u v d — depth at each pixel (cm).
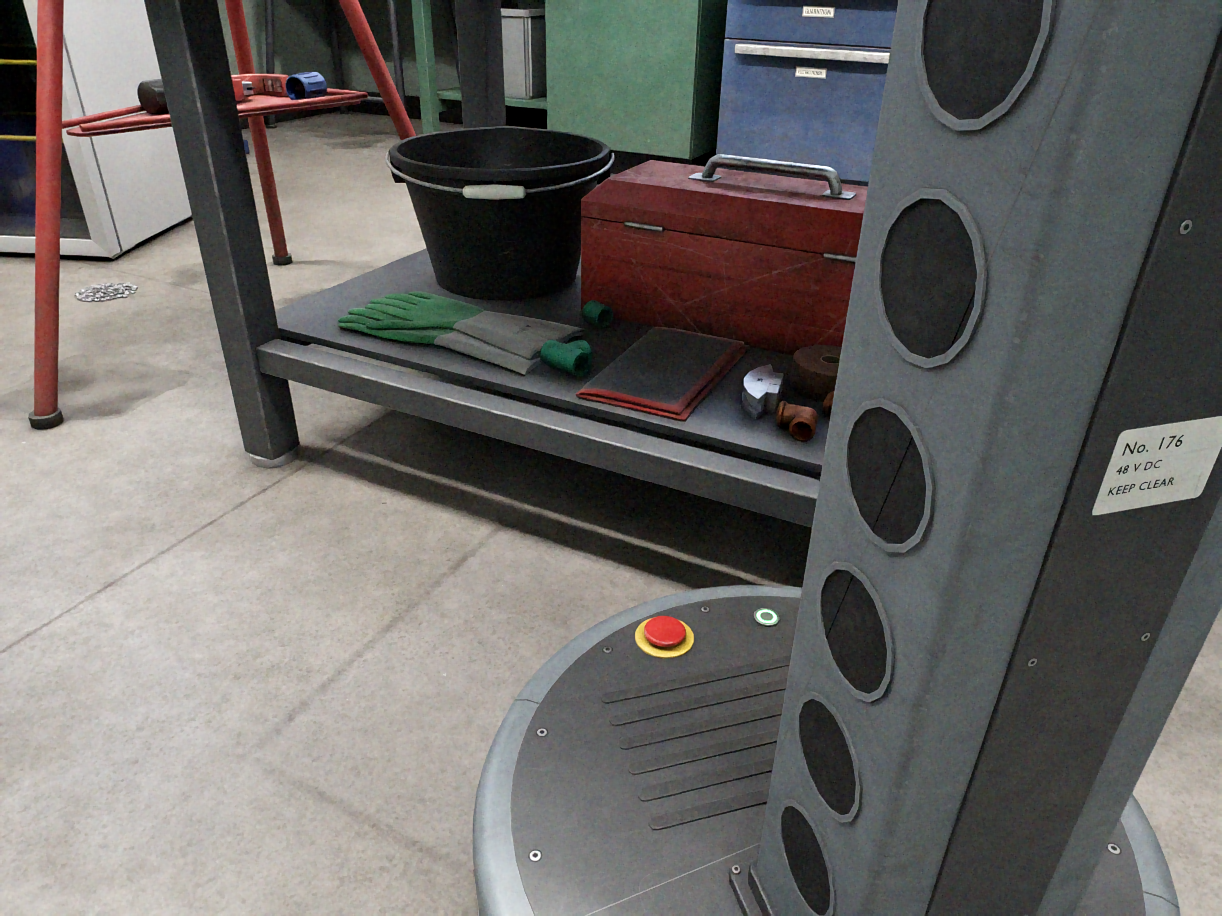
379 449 138.9
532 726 61.5
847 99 254.0
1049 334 24.5
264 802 81.4
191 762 85.2
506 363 115.3
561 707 63.1
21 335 176.3
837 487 35.3
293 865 75.9
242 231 116.9
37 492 126.3
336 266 217.7
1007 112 23.7
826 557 37.0
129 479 129.8
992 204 24.8
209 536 117.7
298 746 87.2
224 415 148.0
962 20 24.9
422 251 159.9
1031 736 34.2
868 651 34.6
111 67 211.8
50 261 137.0
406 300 134.7
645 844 53.6
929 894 38.6
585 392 107.9
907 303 29.2
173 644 99.5
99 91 208.1
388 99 169.1
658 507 125.8
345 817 80.1
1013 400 25.4
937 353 28.0
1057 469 27.3
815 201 115.8
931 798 34.7
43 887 73.7
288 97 171.5
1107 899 51.0
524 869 52.0
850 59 245.8
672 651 68.1
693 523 122.5
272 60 367.3
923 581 30.4
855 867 38.1
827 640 37.8
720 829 54.6
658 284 126.1
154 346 172.7
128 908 72.2
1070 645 31.9
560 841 53.6
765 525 122.3
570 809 55.7
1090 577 30.2
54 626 101.7
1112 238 23.4
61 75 131.8
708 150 305.5
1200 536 30.9
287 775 84.1
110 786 82.6
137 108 151.2
